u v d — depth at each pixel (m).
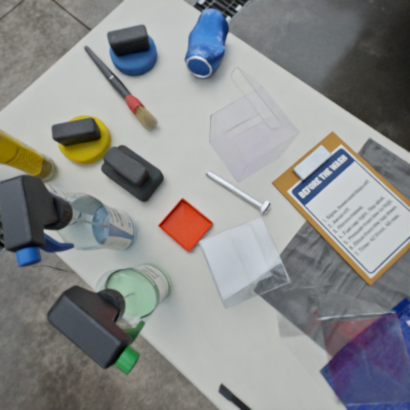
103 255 0.419
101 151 0.438
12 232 0.175
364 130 0.465
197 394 1.027
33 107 0.477
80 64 0.497
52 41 1.387
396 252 0.412
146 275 0.301
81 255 0.420
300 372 0.383
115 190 0.443
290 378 0.381
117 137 0.464
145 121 0.470
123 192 0.442
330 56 1.361
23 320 1.090
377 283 0.408
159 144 0.460
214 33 0.458
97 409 1.018
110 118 0.472
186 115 0.473
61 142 0.415
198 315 0.400
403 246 0.414
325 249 0.420
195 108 0.476
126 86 0.486
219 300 0.404
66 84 0.487
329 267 0.413
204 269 0.414
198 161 0.453
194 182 0.445
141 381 1.038
